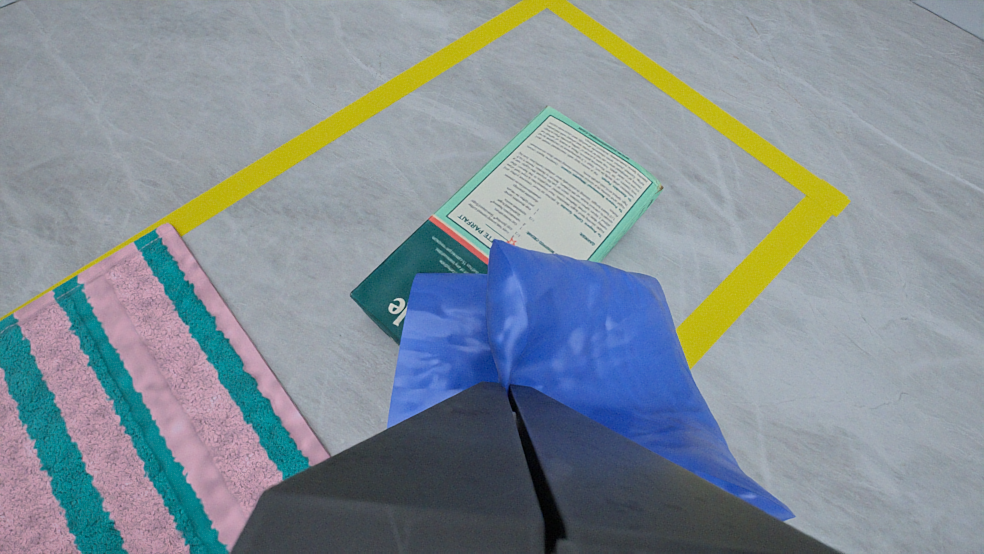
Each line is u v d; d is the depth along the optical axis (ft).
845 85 1.117
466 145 1.000
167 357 0.771
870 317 0.852
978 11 1.182
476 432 0.168
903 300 0.869
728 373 0.798
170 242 0.864
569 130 0.831
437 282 0.639
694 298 0.858
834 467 0.736
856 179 0.992
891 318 0.852
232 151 0.976
